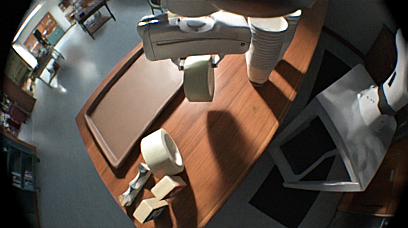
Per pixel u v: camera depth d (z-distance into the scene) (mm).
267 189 1073
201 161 353
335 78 1373
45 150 1597
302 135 963
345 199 753
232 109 396
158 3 178
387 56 669
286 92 394
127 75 508
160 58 256
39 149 1648
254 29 241
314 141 927
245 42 241
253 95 404
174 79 460
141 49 536
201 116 400
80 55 2545
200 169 345
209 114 399
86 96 1836
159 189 257
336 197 894
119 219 1086
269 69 324
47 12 2763
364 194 552
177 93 422
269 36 237
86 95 1846
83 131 444
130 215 311
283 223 924
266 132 358
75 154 1452
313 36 481
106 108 461
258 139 355
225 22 206
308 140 940
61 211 1105
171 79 462
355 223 457
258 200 1047
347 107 362
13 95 1431
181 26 211
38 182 1335
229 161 344
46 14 2836
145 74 491
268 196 1048
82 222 1056
